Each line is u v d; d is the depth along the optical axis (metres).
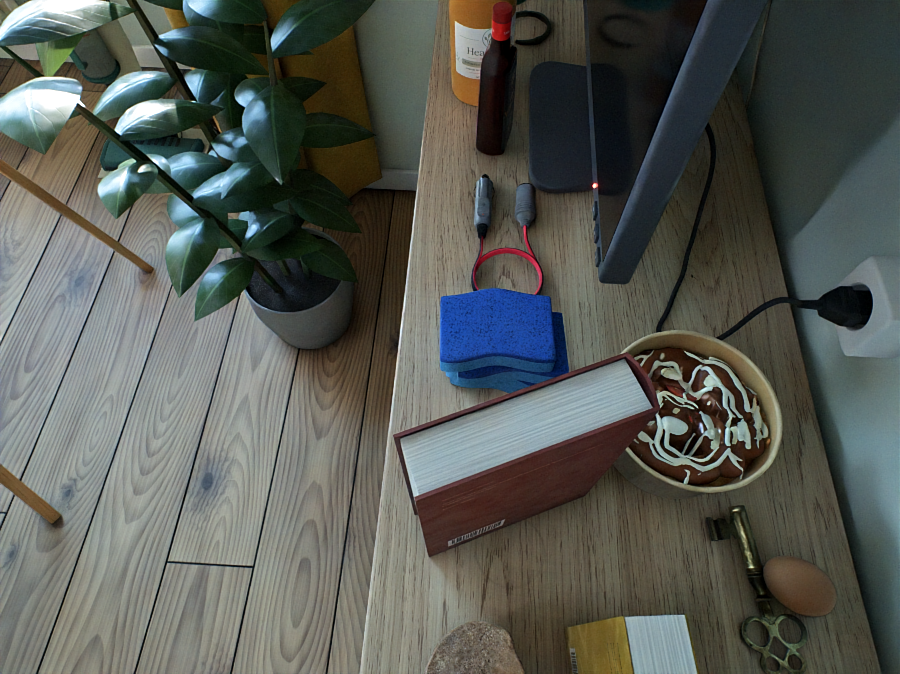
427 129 0.775
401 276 1.554
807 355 0.647
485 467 0.342
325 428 1.361
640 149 0.471
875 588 0.528
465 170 0.742
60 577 1.219
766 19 0.754
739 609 0.511
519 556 0.531
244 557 1.233
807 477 0.563
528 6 0.890
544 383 0.363
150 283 1.545
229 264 1.140
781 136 0.731
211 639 1.165
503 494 0.407
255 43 0.989
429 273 0.671
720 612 0.510
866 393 0.551
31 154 1.750
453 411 0.594
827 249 0.623
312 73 1.209
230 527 1.261
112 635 1.170
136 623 1.179
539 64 0.814
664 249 0.685
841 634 0.503
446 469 0.342
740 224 0.701
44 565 1.229
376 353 1.450
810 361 0.641
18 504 1.286
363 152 1.499
